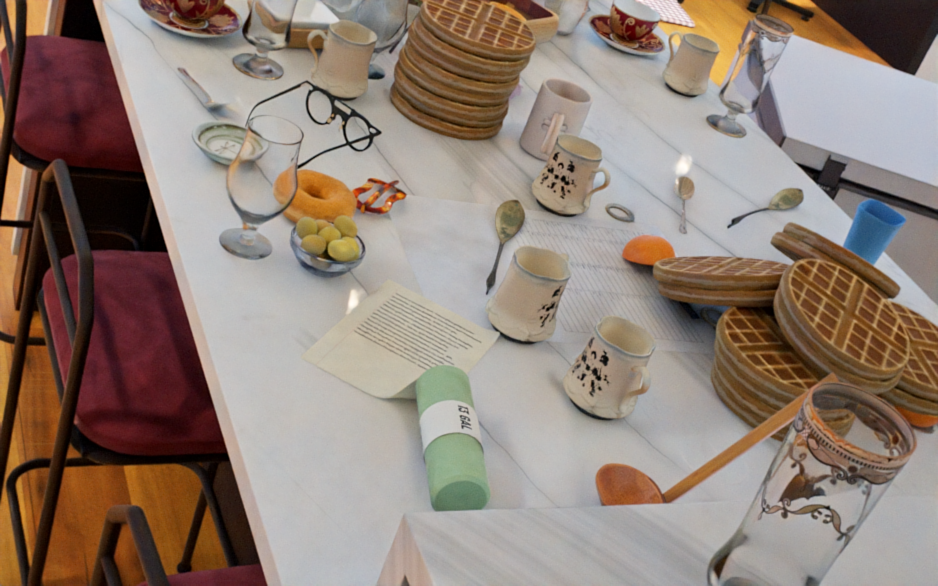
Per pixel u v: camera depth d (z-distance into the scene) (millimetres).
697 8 5747
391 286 1512
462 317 1503
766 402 1476
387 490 1221
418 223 1653
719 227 1918
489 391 1401
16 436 2335
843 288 1571
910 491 1492
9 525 2162
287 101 1824
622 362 1375
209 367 1310
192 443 1554
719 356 1520
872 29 6040
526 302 1461
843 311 1539
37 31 3647
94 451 1535
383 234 1605
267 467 1196
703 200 1979
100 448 1541
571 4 2356
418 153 1816
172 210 1503
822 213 2078
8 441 1880
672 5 5605
